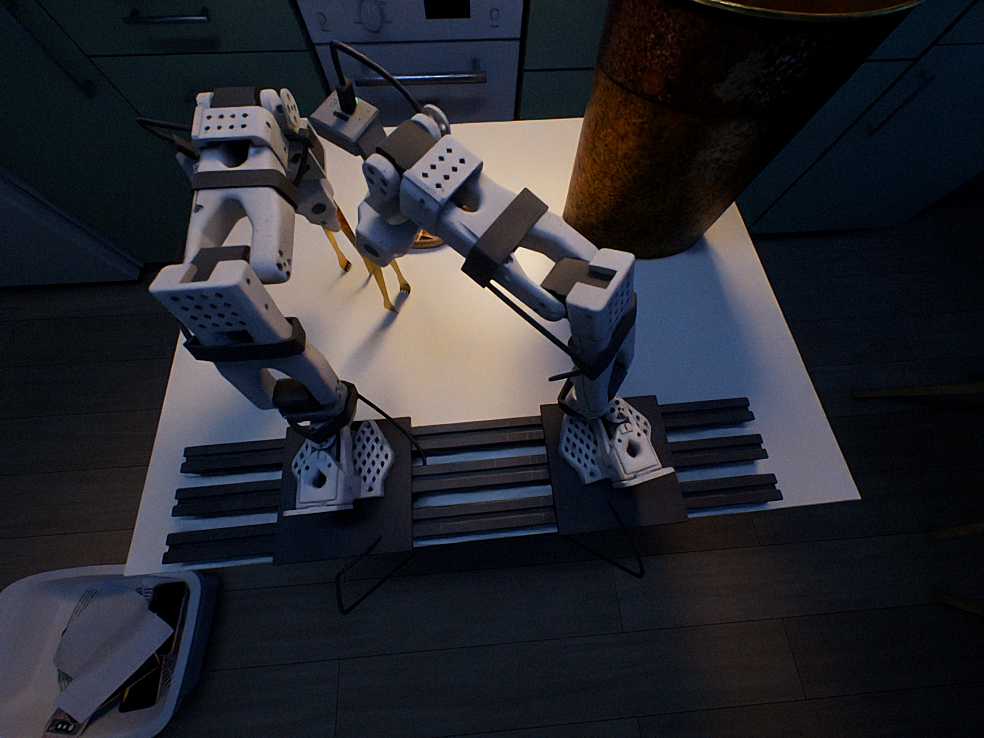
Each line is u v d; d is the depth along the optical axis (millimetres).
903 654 997
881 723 943
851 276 1437
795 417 468
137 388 1228
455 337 500
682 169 394
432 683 958
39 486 1114
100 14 660
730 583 1051
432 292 525
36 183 975
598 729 930
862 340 1337
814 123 972
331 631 994
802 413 470
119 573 921
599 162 431
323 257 543
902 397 1261
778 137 367
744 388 481
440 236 232
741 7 264
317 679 957
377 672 964
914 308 1389
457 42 749
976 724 946
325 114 251
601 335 220
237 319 219
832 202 1268
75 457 1145
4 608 885
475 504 396
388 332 501
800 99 326
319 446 340
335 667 966
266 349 241
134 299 1348
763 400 475
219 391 467
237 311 214
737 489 411
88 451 1153
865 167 1129
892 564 1076
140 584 993
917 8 742
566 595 1034
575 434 406
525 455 445
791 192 1208
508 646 989
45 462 1139
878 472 1170
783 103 326
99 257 1200
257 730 918
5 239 1093
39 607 932
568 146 634
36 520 1080
